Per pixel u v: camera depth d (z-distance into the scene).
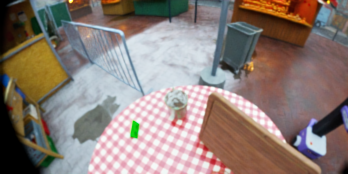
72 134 0.882
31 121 0.544
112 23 4.957
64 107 1.161
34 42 0.881
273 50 2.962
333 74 1.938
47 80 1.158
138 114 0.380
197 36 3.507
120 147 0.265
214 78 1.590
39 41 0.962
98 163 0.202
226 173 0.220
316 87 1.643
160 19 5.131
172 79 1.958
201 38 3.394
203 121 0.224
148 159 0.250
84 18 7.171
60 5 4.548
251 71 2.165
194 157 0.266
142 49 2.786
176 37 3.412
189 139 0.316
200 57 2.547
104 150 0.242
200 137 0.294
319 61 2.519
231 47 1.990
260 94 1.663
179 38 3.356
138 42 3.116
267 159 0.105
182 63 2.348
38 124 0.624
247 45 1.745
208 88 0.507
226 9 1.079
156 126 0.348
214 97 0.156
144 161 0.243
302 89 1.654
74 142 0.810
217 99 0.152
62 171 0.477
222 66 2.296
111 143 0.268
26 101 0.746
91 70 2.002
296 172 0.068
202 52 2.728
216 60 1.462
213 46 2.997
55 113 1.021
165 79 1.951
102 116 1.227
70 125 0.970
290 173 0.075
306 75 1.992
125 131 0.315
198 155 0.272
